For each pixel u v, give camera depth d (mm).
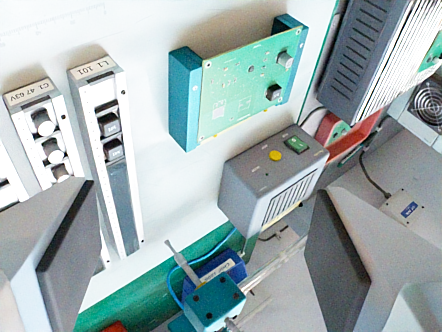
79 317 479
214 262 659
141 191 352
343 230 64
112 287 449
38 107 195
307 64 394
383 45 439
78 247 66
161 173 354
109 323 562
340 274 61
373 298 52
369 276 54
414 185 1072
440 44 558
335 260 64
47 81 205
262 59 288
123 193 307
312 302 818
